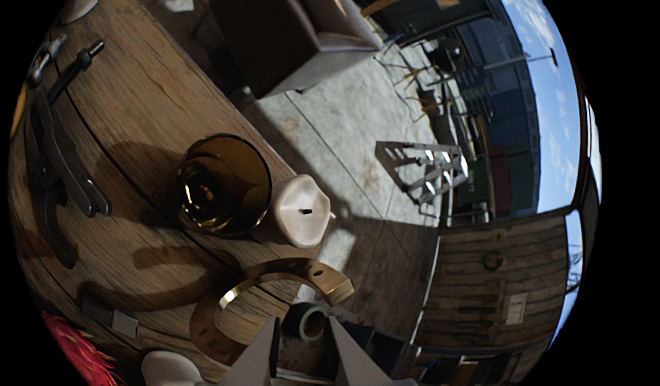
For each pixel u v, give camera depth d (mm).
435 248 3210
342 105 2006
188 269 199
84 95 138
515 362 837
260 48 845
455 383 738
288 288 274
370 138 2231
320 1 1072
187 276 196
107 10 139
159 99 203
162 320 165
